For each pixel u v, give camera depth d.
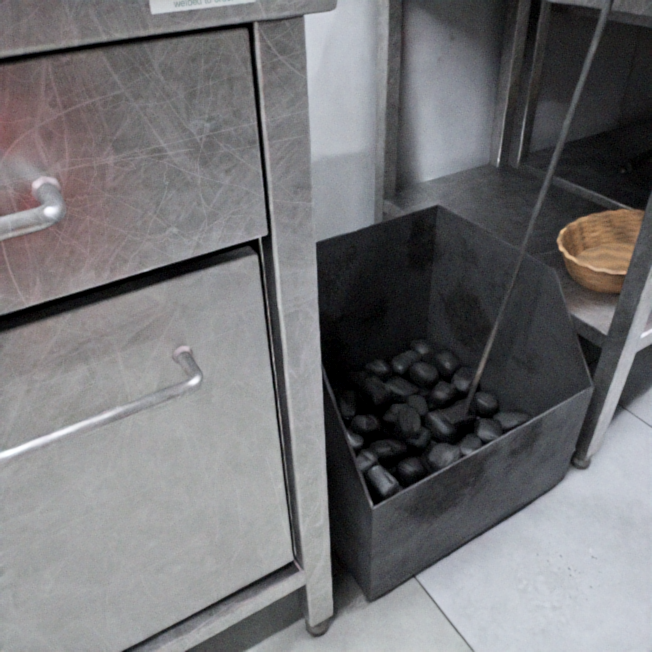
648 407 1.197
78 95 0.324
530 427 0.846
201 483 0.561
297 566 0.728
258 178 0.412
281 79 0.383
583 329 0.954
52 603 0.537
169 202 0.386
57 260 0.366
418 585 0.901
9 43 0.281
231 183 0.403
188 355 0.463
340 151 1.289
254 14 0.337
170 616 0.644
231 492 0.591
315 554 0.711
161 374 0.471
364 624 0.854
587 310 0.969
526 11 1.280
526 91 1.416
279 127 0.400
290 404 0.550
